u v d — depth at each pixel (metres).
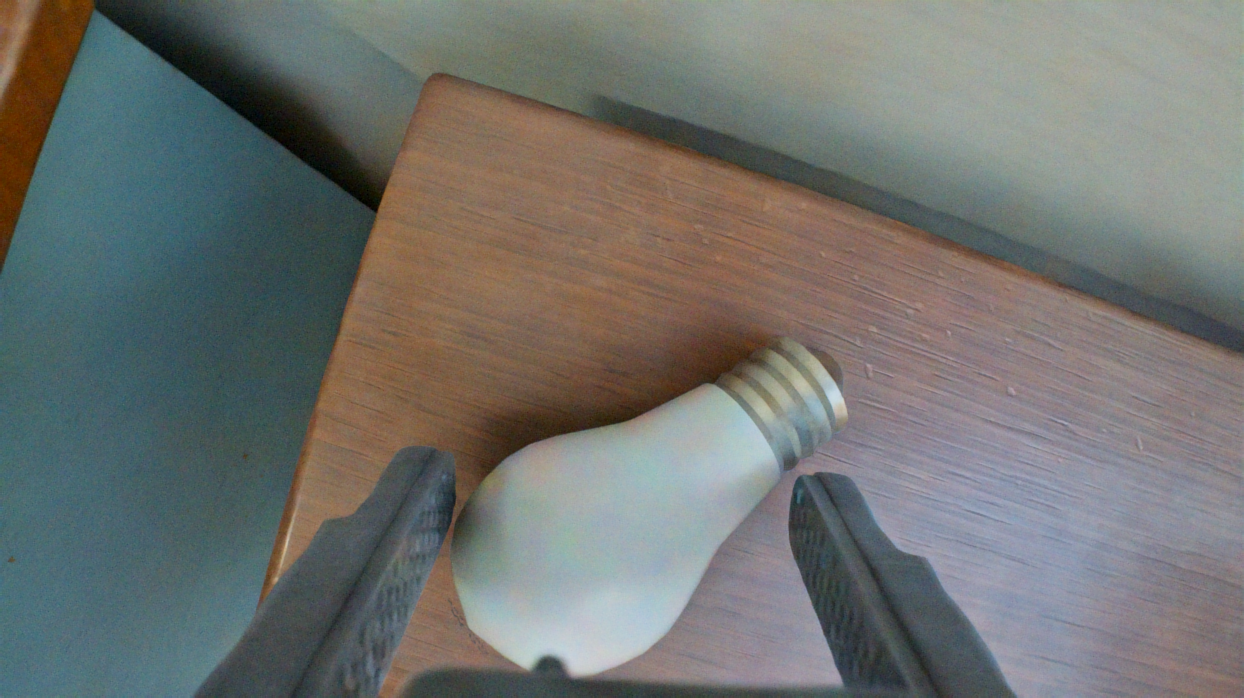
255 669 0.085
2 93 0.160
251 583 0.480
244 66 0.338
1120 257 0.224
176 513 0.348
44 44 0.167
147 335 0.281
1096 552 0.183
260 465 0.441
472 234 0.181
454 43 0.235
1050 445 0.183
